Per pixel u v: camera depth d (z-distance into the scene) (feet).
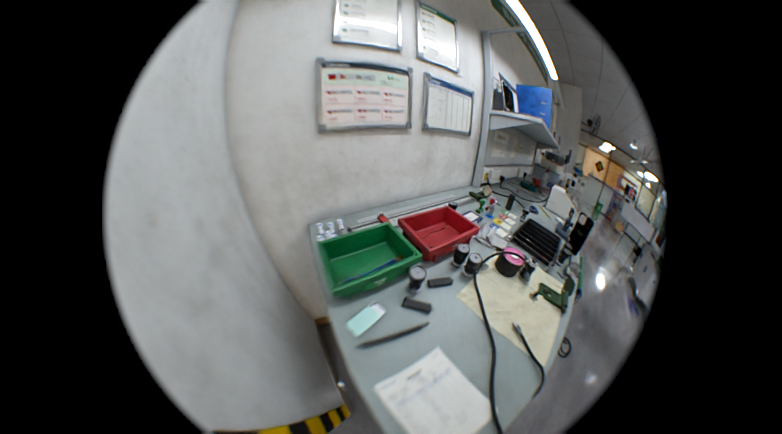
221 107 0.685
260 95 0.894
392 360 0.640
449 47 1.300
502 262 1.074
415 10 0.849
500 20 1.047
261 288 1.170
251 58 0.622
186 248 0.367
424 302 0.934
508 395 0.299
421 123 1.815
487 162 2.713
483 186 2.938
